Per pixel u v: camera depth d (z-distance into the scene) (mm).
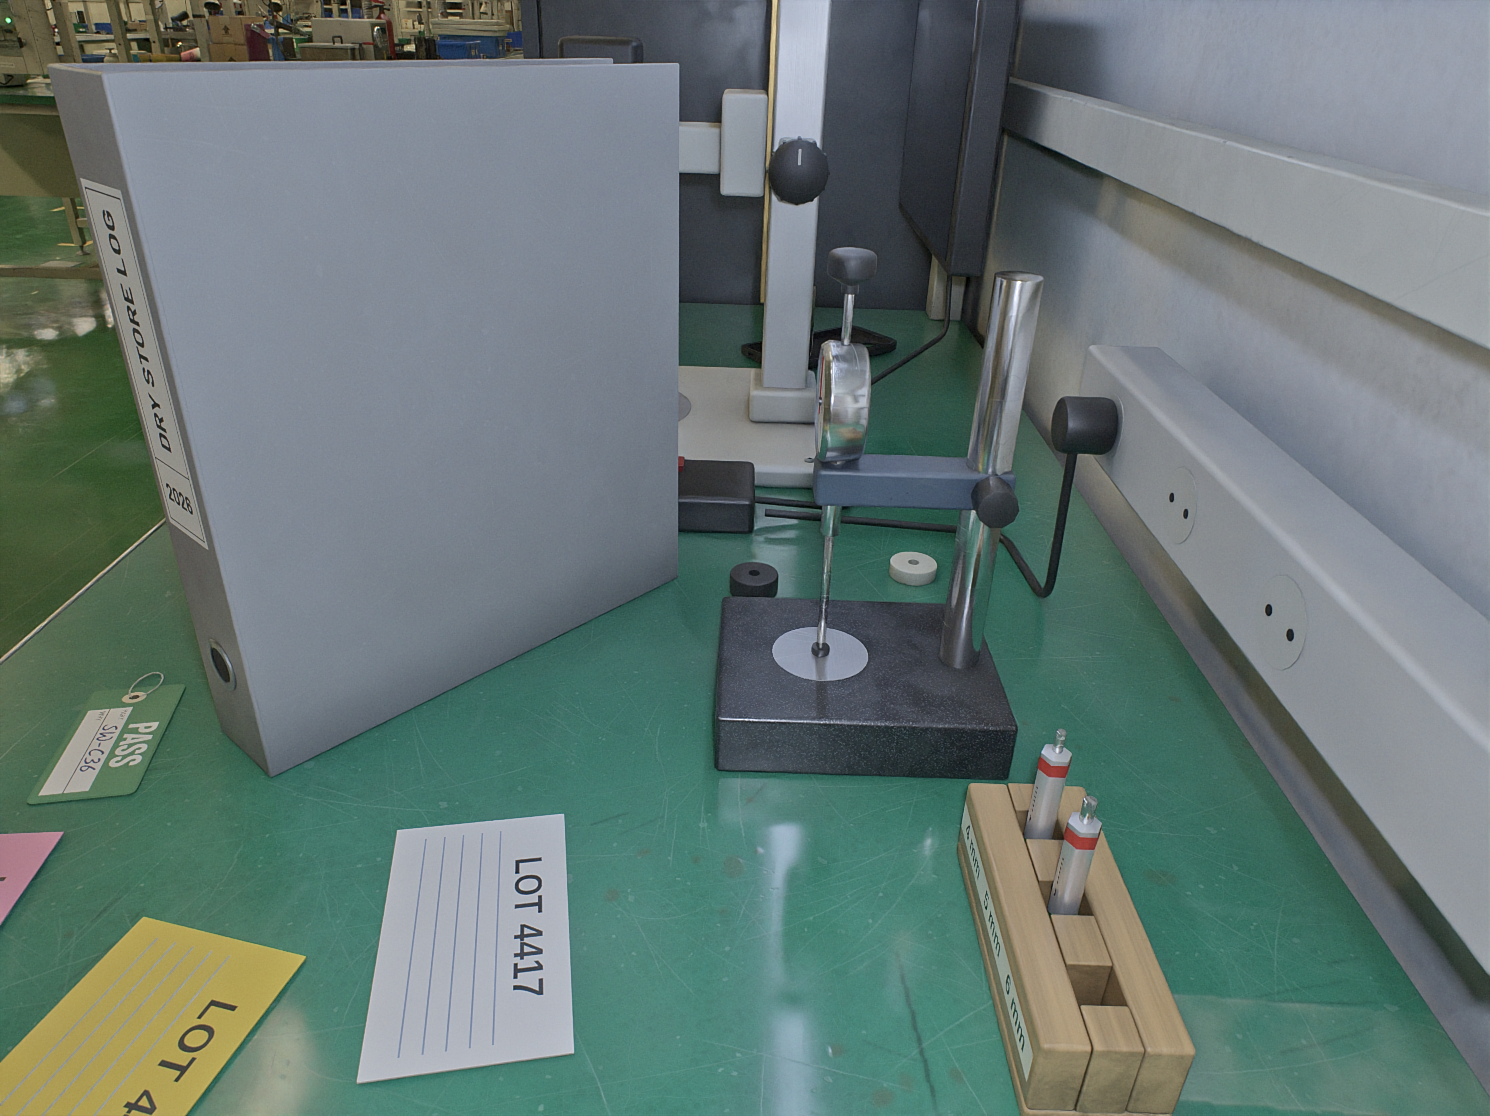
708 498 736
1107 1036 339
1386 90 477
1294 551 402
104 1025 376
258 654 472
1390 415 466
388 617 520
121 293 410
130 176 368
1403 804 331
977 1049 381
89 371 3447
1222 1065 378
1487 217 332
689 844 470
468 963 405
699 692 575
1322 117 530
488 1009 387
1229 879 460
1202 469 483
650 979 404
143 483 2674
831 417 456
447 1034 377
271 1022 382
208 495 429
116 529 2441
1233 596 448
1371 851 469
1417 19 456
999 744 503
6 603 2133
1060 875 385
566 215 519
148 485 2664
